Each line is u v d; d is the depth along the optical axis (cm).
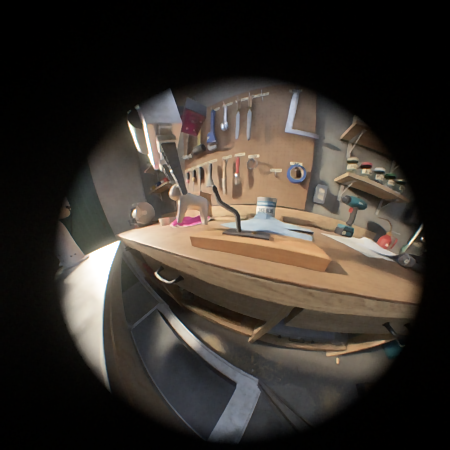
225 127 27.1
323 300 7.0
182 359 31.4
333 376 24.6
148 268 70.0
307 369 35.1
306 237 18.9
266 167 40.1
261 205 38.3
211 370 29.3
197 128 8.9
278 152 32.5
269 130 25.6
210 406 14.5
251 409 16.4
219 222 35.7
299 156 29.9
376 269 7.8
